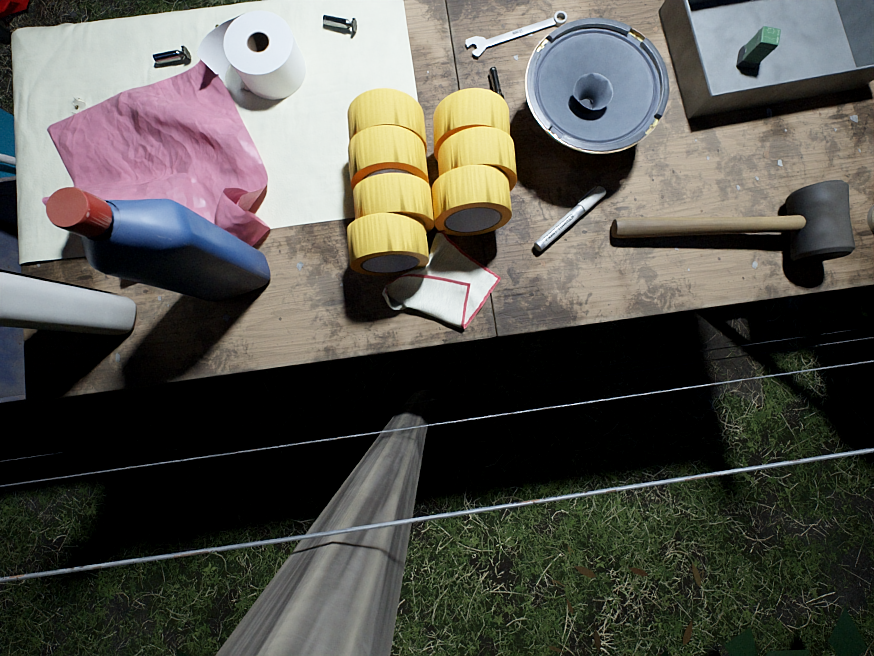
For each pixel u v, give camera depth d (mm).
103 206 293
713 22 550
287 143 533
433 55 547
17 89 533
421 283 500
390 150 416
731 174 531
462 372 1349
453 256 511
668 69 546
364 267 466
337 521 223
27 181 519
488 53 547
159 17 546
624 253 520
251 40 500
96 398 1332
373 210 415
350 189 526
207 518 1297
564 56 473
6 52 1459
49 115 532
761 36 503
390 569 205
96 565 188
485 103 425
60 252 515
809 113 540
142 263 341
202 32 546
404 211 414
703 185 530
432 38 549
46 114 531
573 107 491
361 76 542
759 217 492
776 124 539
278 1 550
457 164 426
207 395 1338
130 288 513
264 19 497
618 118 473
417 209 423
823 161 534
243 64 491
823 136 537
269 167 529
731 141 536
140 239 319
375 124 419
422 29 551
